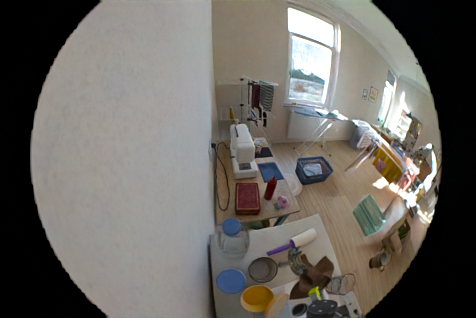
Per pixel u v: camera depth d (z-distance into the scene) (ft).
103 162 0.223
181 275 0.489
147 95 0.458
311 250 1.091
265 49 4.745
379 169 3.248
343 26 2.835
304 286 0.720
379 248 1.888
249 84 3.662
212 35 4.073
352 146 7.983
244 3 2.893
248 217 2.211
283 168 6.613
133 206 0.333
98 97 0.179
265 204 2.417
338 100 6.657
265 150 3.815
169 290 0.310
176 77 0.809
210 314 0.532
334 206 4.439
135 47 0.270
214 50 4.621
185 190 0.956
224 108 6.701
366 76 5.015
